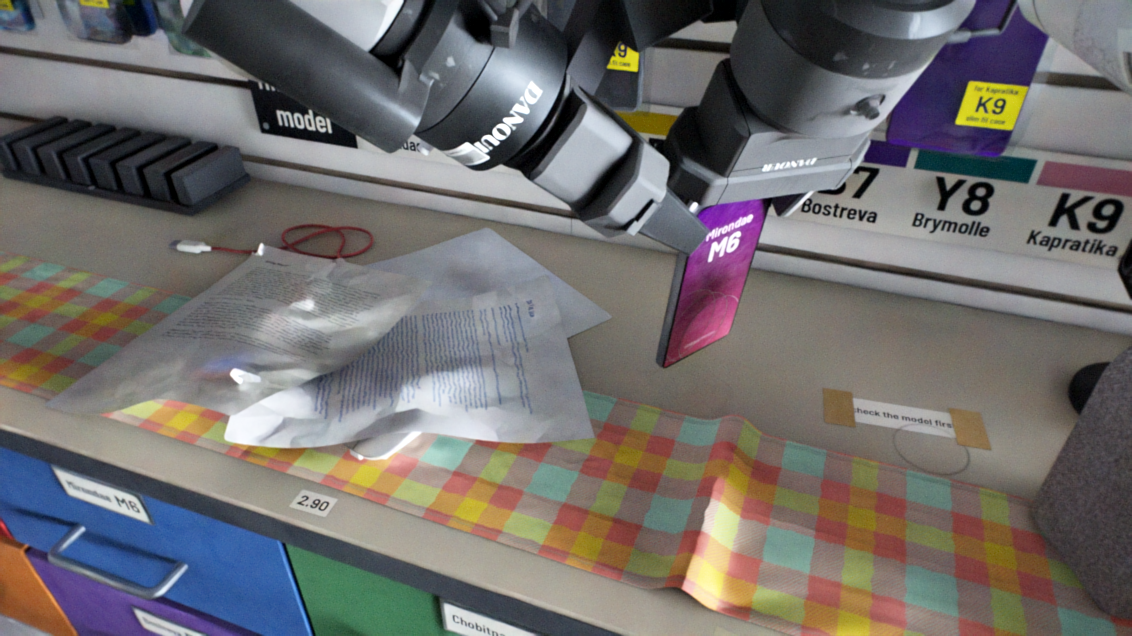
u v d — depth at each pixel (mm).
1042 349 684
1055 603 472
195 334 684
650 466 565
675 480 553
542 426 598
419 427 562
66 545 685
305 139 919
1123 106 609
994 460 572
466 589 488
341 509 533
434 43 331
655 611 467
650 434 592
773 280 780
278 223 883
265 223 882
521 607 477
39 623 910
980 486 551
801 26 318
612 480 553
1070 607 470
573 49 390
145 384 629
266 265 798
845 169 431
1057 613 466
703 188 420
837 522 522
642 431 595
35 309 736
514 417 603
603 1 375
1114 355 677
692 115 430
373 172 918
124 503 635
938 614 465
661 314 730
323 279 769
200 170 892
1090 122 623
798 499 539
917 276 753
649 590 479
